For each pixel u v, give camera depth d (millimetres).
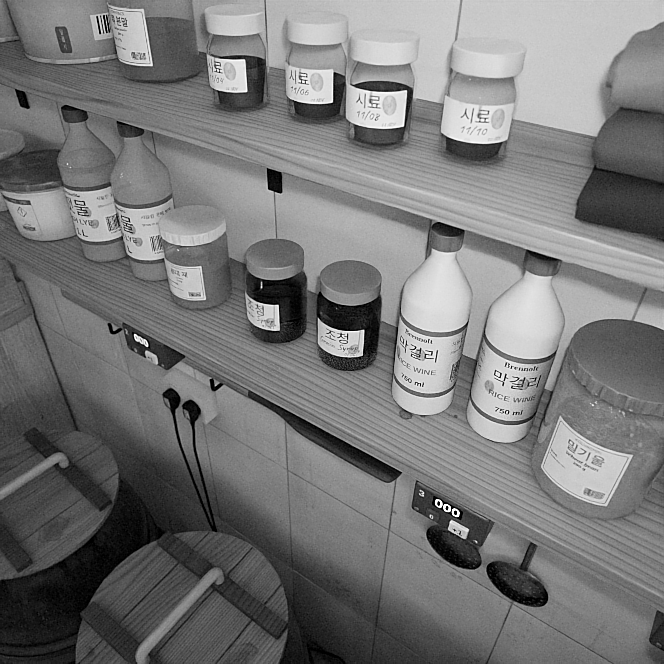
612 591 875
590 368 527
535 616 1016
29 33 723
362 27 649
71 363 1664
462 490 629
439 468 651
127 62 672
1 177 974
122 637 1084
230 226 954
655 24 497
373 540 1199
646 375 521
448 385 688
